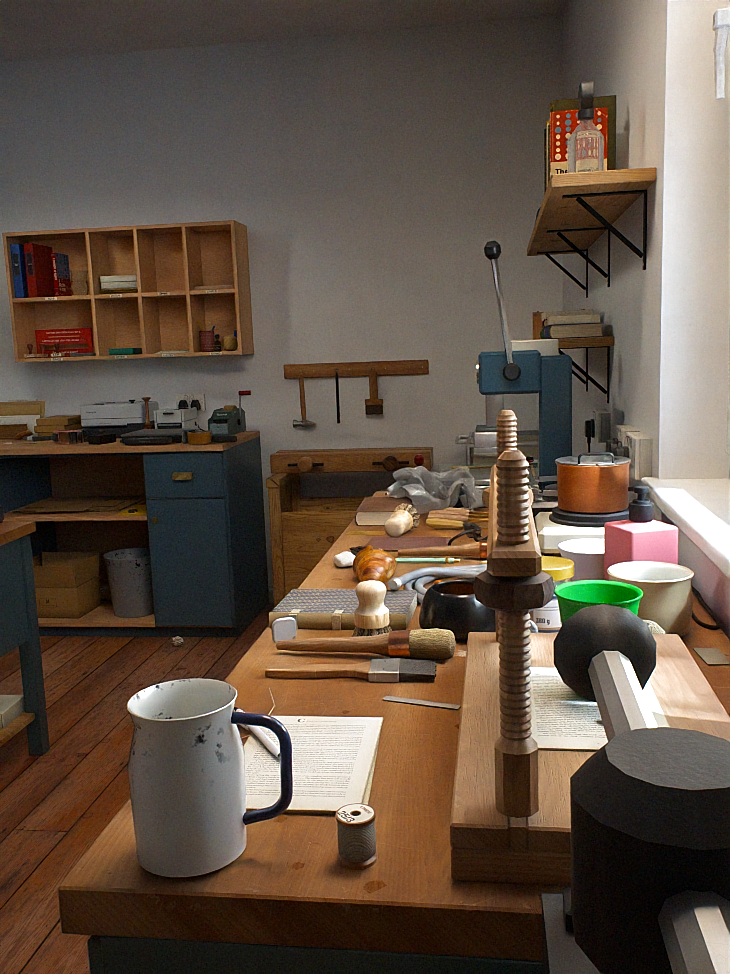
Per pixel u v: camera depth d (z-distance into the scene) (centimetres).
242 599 425.2
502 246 430.8
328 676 111.5
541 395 223.5
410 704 102.7
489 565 64.3
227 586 409.8
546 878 67.7
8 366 475.2
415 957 67.0
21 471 450.6
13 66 449.9
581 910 28.7
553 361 221.6
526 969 65.9
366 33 424.3
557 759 77.9
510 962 66.0
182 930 69.3
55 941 207.4
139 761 69.8
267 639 127.7
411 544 182.7
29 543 295.8
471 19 413.9
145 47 435.3
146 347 441.5
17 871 236.1
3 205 461.8
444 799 81.2
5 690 364.4
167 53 438.5
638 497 133.3
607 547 136.2
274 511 418.0
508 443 104.7
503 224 429.2
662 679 95.2
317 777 85.1
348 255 441.6
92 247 439.2
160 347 459.8
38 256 446.3
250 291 450.9
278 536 419.6
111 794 274.8
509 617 67.0
